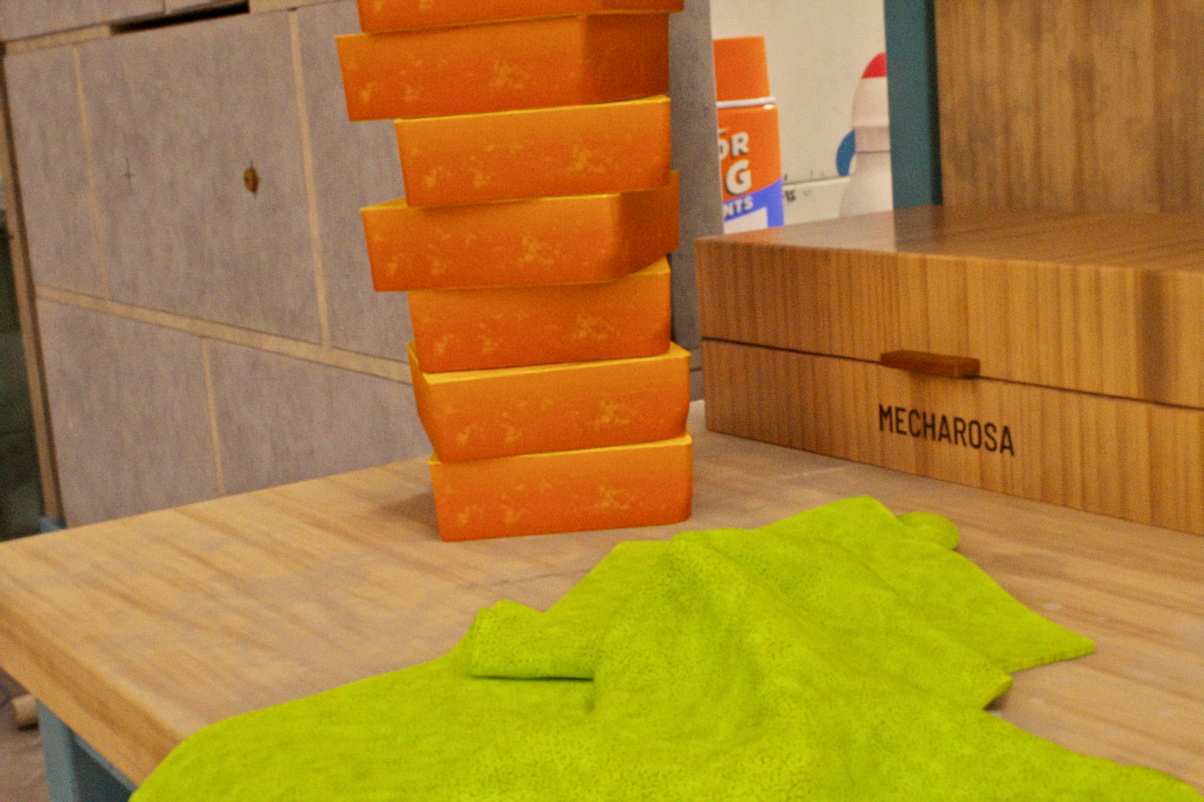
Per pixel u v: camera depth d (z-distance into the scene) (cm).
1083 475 60.5
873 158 134.9
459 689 47.5
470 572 59.4
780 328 73.0
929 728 39.9
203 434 124.3
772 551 46.9
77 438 150.2
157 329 128.8
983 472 64.5
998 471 63.9
